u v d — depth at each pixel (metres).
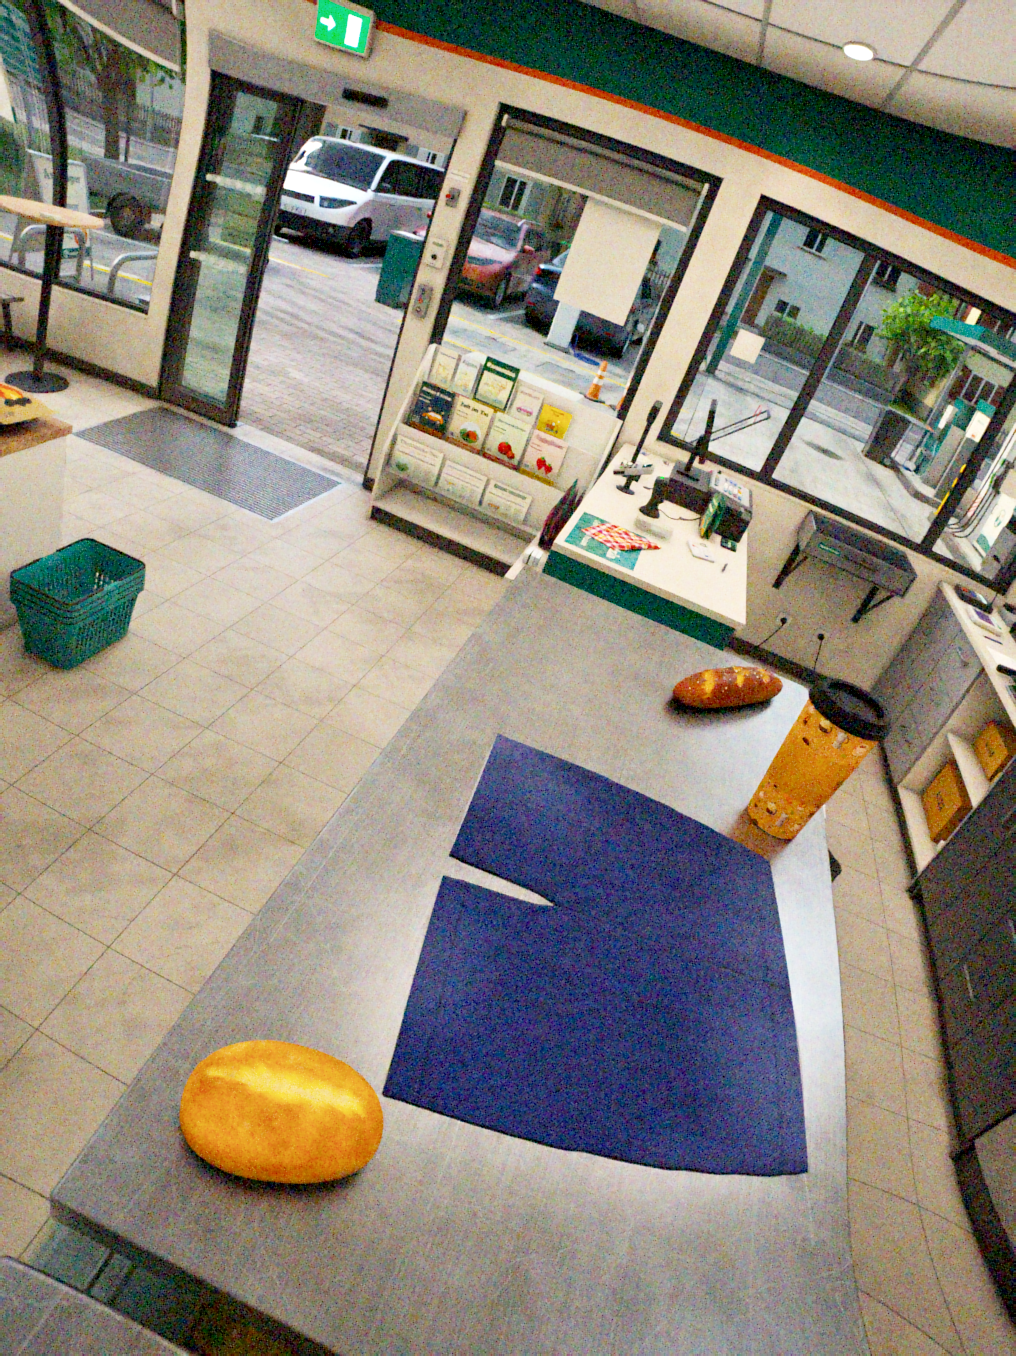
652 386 4.241
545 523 3.342
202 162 4.316
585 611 1.082
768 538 4.443
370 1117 0.398
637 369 4.282
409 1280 0.368
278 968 0.498
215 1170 0.384
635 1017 0.552
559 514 3.345
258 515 4.220
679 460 3.986
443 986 0.523
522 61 3.621
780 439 4.240
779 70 3.314
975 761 3.448
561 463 4.398
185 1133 0.378
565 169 3.869
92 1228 0.349
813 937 0.685
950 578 4.248
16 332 5.175
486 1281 0.379
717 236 3.801
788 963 0.648
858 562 3.978
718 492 3.652
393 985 0.515
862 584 4.410
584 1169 0.451
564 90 3.643
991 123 3.088
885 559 4.490
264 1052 0.401
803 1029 0.593
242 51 3.911
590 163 3.821
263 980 0.488
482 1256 0.390
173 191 4.416
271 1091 0.385
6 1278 0.323
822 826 0.834
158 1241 0.346
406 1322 0.351
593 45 3.504
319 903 0.549
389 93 3.833
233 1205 0.372
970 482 4.041
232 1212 0.369
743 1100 0.521
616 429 4.291
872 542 4.468
